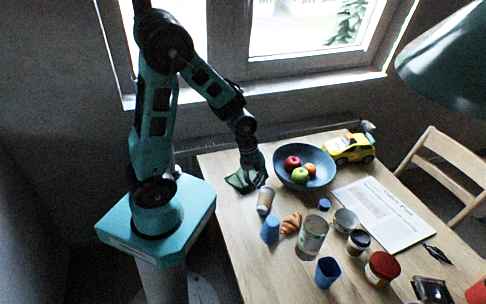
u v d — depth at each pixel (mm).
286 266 1017
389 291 987
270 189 1183
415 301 908
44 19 1020
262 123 1640
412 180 2422
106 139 1382
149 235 887
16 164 1321
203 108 1442
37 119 1226
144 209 811
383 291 985
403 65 562
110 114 1306
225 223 1126
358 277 1011
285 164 1319
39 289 1347
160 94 635
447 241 1146
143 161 708
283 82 1551
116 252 1803
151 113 642
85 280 1681
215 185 1264
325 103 1701
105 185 1564
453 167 2570
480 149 2670
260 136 1598
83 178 1489
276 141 1516
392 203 1249
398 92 1848
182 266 1118
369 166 1420
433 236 1156
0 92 1124
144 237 880
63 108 1227
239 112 771
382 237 1122
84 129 1315
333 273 959
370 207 1224
